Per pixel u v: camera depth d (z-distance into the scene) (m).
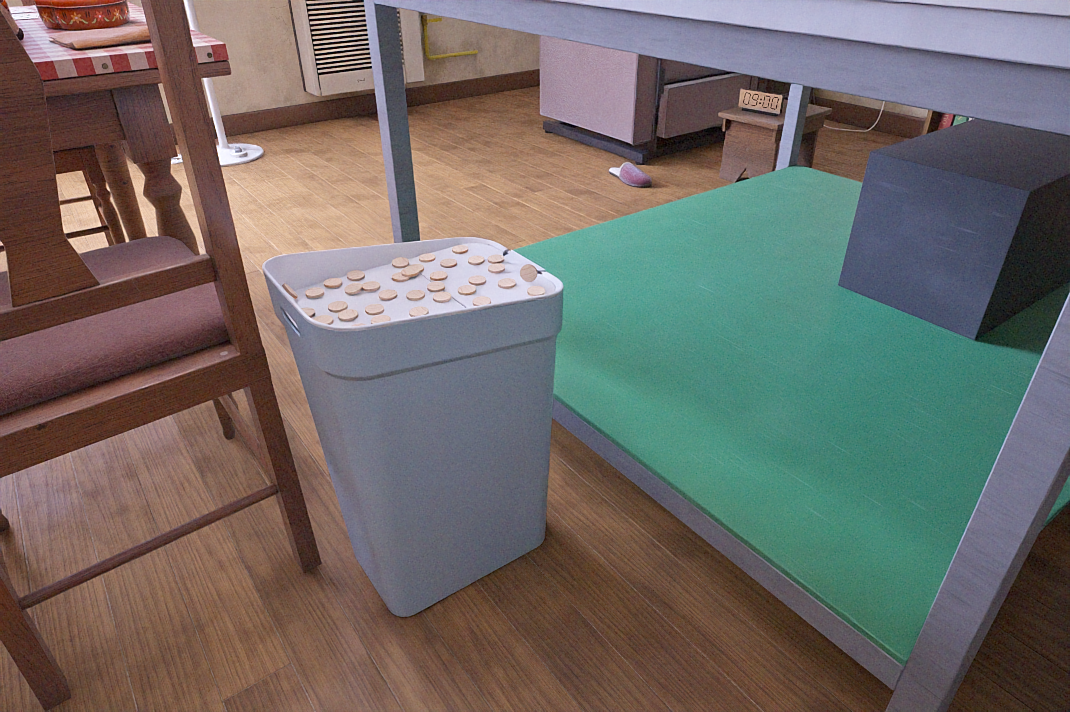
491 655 1.053
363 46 3.574
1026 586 1.152
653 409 1.178
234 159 3.131
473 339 0.899
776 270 1.627
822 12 0.612
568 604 1.130
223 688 1.012
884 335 1.376
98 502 1.335
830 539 0.932
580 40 0.883
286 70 3.568
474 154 3.230
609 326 1.415
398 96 1.398
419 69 3.800
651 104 2.932
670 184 2.854
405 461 0.939
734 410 1.174
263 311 1.971
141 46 1.147
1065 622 1.093
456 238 1.109
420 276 1.014
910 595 0.855
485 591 1.153
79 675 1.031
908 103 0.588
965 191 1.281
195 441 1.487
